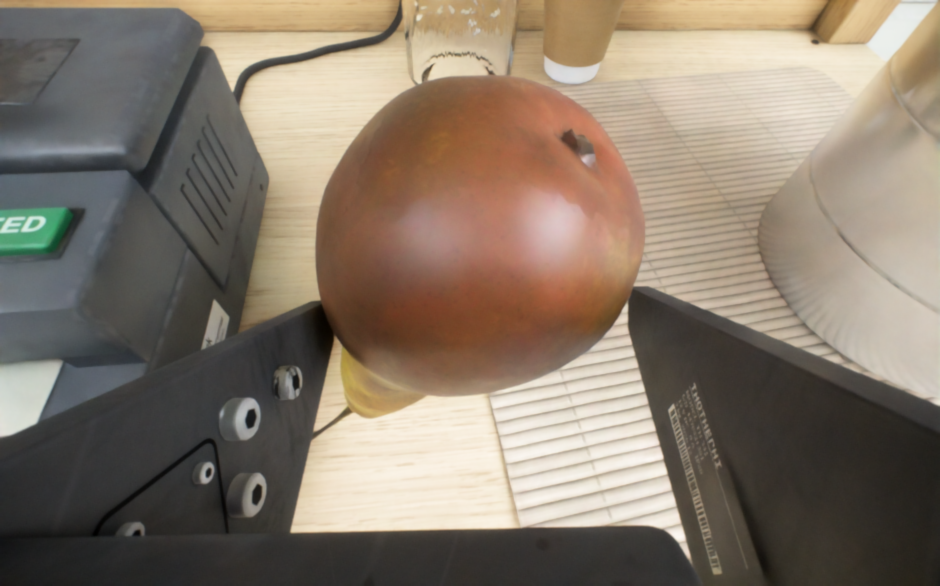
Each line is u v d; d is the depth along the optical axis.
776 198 0.261
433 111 0.073
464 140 0.067
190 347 0.168
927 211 0.171
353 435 0.195
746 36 0.422
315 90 0.338
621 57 0.389
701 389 0.066
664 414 0.083
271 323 0.081
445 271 0.066
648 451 0.195
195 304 0.174
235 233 0.216
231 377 0.065
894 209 0.182
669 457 0.081
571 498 0.182
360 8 0.373
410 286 0.068
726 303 0.242
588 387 0.210
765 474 0.052
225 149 0.209
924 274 0.180
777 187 0.298
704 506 0.067
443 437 0.196
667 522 0.179
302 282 0.238
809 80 0.378
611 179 0.078
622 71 0.376
